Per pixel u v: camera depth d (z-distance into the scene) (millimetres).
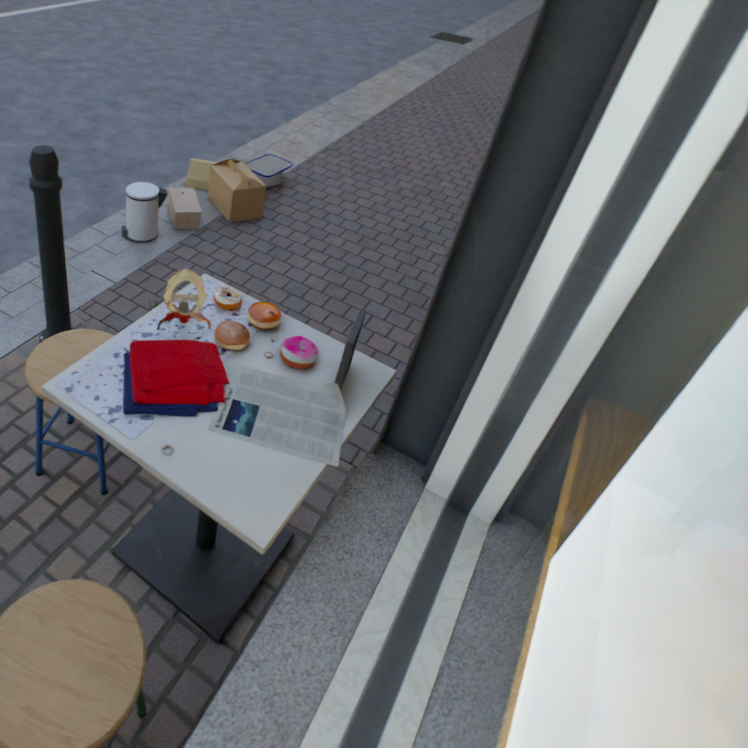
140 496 1965
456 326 1210
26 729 1066
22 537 1817
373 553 1233
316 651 1072
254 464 1220
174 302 1625
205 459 1220
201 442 1254
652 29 783
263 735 964
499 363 1125
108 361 1422
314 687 1025
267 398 1369
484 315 1164
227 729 966
